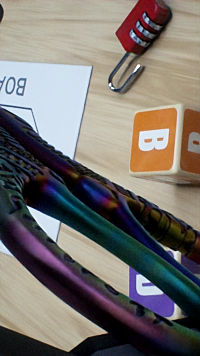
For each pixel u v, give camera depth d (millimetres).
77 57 589
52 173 120
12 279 611
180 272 109
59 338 558
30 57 636
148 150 459
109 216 126
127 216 124
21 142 135
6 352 64
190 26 505
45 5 630
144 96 528
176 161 442
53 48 614
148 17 516
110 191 130
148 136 461
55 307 567
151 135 459
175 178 459
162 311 433
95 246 544
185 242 135
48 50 618
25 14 650
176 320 100
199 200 478
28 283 595
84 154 567
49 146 137
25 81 634
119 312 85
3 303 615
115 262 526
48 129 601
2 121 139
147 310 86
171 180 469
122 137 539
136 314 85
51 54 615
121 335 85
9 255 618
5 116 141
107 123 553
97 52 572
